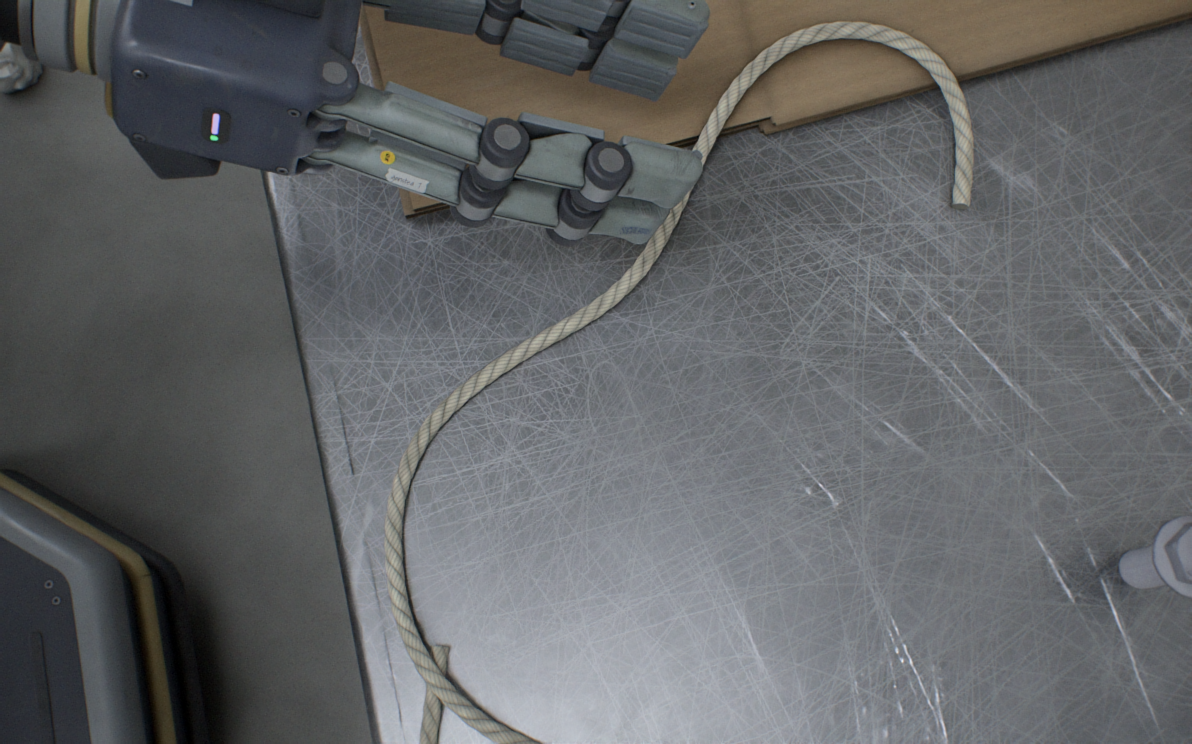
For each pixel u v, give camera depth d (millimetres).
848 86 501
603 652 460
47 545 1087
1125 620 453
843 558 464
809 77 503
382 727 458
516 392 486
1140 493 464
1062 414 473
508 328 493
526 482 477
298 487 1349
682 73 507
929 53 495
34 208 1446
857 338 484
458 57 514
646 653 459
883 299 487
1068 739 445
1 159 1463
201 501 1351
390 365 492
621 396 484
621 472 476
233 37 361
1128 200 492
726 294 491
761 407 479
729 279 493
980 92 506
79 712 1049
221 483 1355
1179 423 469
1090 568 458
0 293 1423
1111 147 497
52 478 1367
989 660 452
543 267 499
